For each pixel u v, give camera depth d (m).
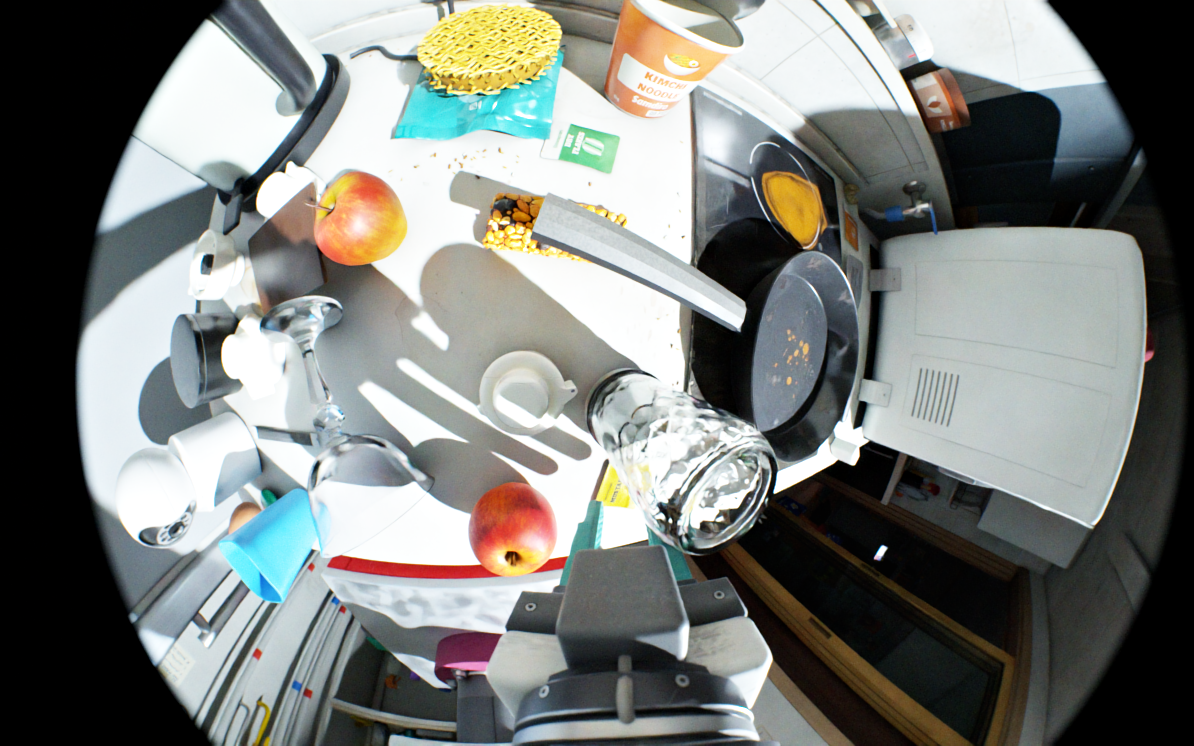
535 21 0.066
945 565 1.393
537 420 0.141
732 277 0.220
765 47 0.109
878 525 2.149
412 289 0.132
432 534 0.163
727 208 0.204
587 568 0.061
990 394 0.168
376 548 0.140
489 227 0.132
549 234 0.100
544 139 0.140
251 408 0.069
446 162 0.118
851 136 0.190
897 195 0.266
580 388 0.192
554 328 0.176
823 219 0.264
